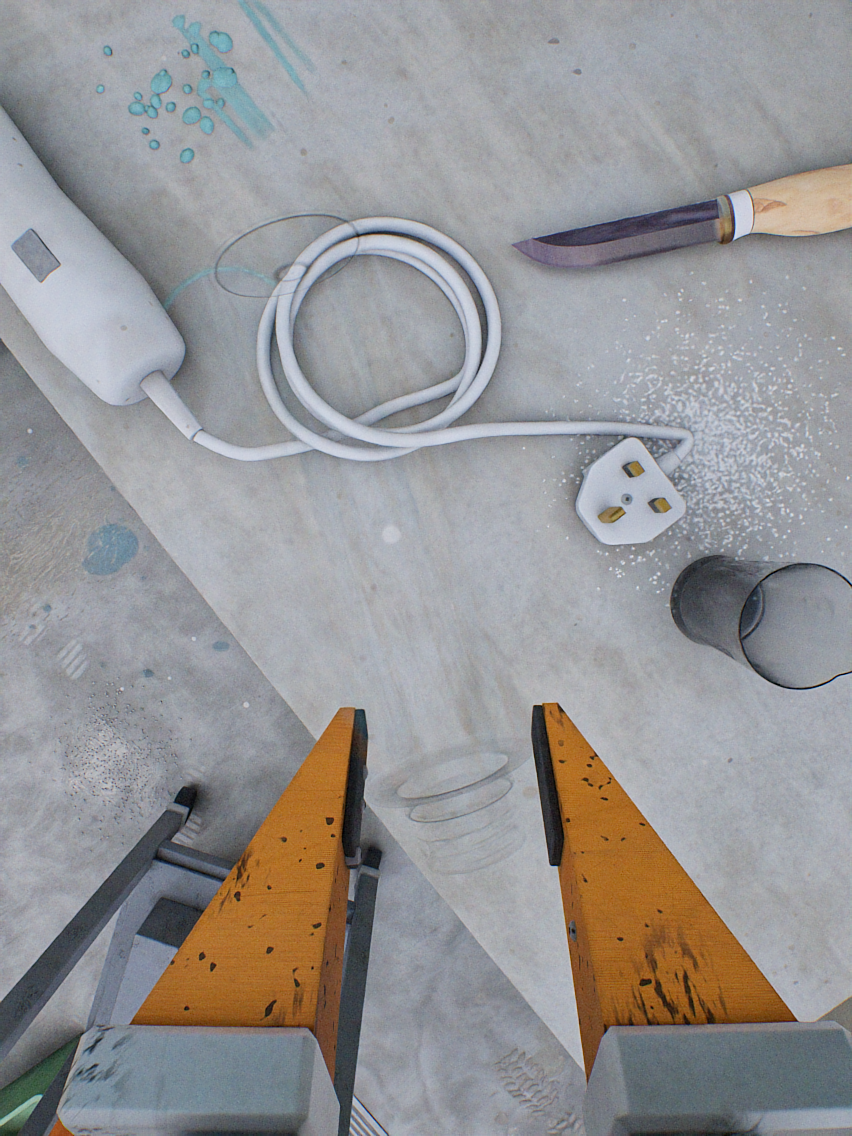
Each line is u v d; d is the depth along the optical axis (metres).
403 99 0.365
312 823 0.127
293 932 0.109
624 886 0.113
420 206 0.370
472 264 0.364
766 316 0.372
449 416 0.359
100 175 0.370
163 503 0.385
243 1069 0.090
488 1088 1.337
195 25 0.362
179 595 1.259
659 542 0.384
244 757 1.284
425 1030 1.327
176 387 0.380
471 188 0.369
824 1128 0.083
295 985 0.102
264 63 0.364
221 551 0.387
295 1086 0.088
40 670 1.275
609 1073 0.089
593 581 0.386
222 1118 0.086
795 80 0.361
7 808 1.299
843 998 0.406
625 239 0.359
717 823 0.397
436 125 0.366
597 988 0.100
